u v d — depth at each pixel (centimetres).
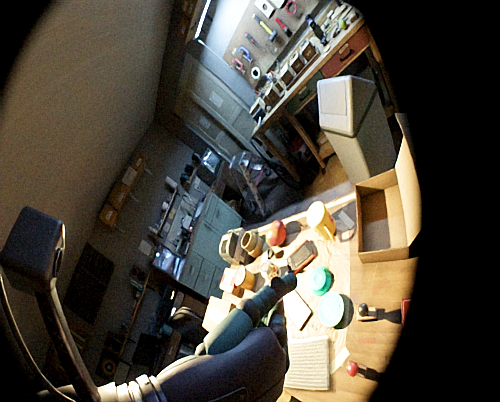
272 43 130.1
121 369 194.0
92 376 172.1
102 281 213.8
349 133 68.4
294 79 108.7
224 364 8.1
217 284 229.4
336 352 29.1
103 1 61.5
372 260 28.2
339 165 128.1
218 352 8.9
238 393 7.2
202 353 9.3
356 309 29.0
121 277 228.4
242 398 7.1
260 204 218.1
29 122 55.9
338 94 67.7
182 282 213.0
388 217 27.1
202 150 319.5
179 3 133.1
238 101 206.4
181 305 219.4
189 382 7.5
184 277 215.7
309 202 155.8
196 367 8.2
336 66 78.3
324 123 89.6
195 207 286.5
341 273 37.8
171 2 129.0
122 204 232.7
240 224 275.7
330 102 77.1
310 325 40.8
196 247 232.5
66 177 114.8
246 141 255.8
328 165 143.4
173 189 295.6
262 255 80.7
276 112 133.5
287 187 204.0
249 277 76.5
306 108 159.5
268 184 255.3
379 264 26.7
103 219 214.3
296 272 55.4
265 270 67.6
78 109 95.8
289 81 114.1
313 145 141.4
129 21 95.3
